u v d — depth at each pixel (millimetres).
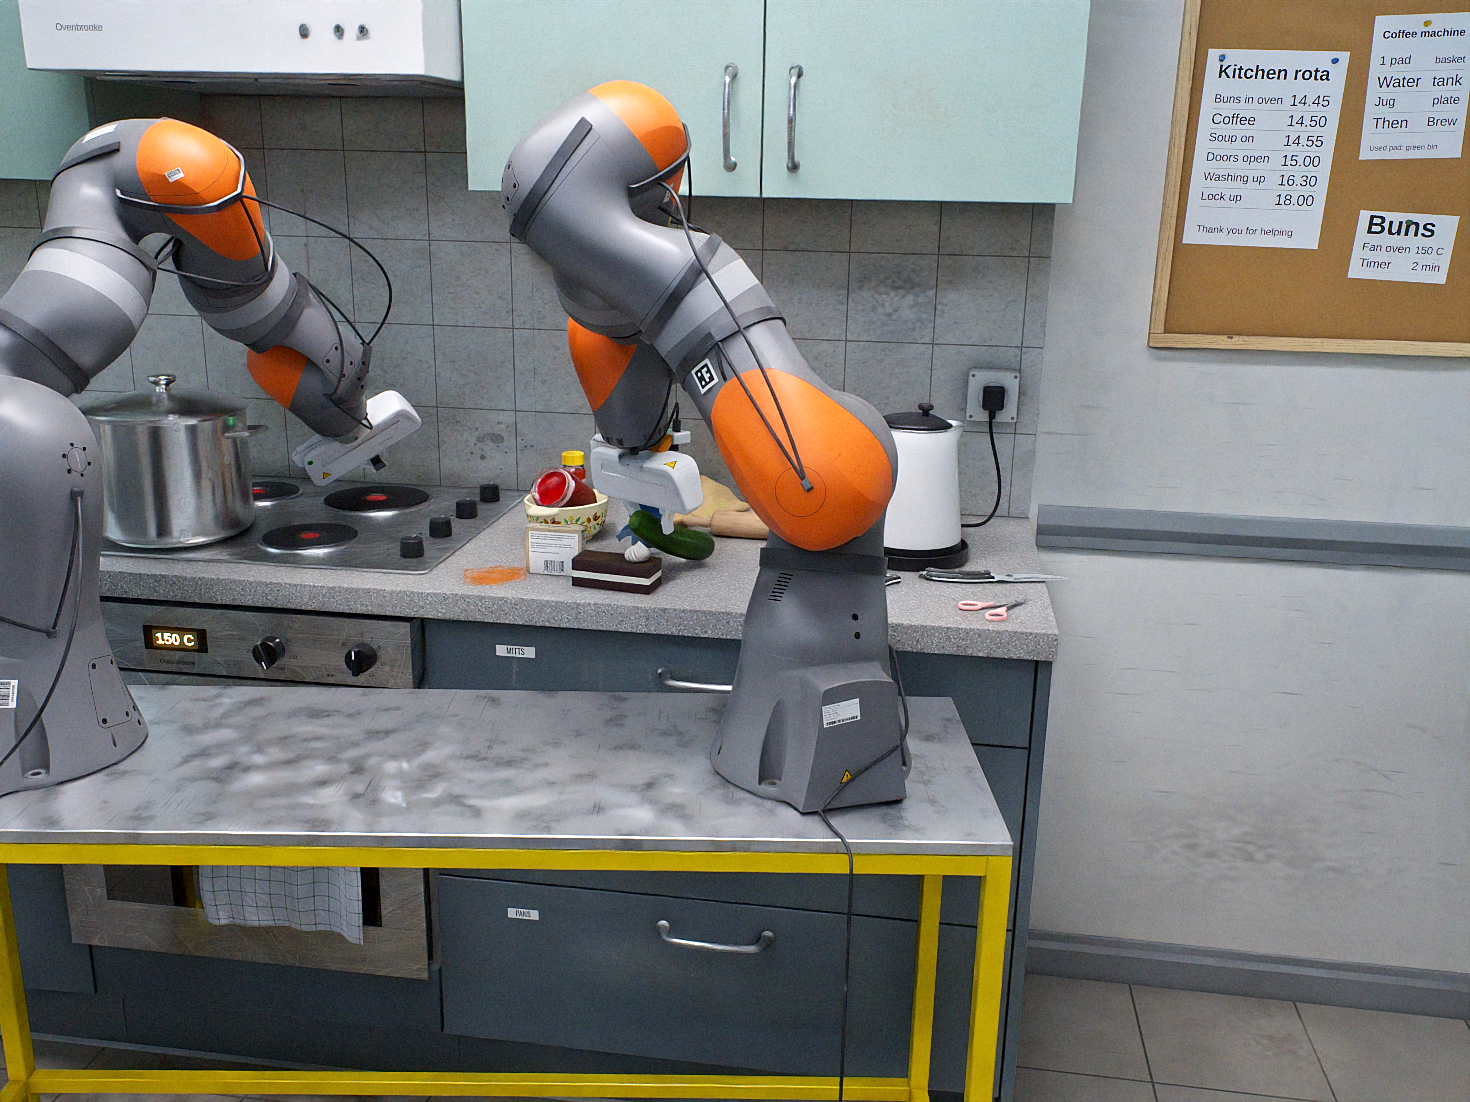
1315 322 2150
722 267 1405
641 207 1460
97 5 1845
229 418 2019
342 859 1390
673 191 1413
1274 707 2346
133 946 2093
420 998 2089
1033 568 2015
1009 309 2219
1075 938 2521
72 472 1430
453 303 2361
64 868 2071
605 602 1816
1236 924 2471
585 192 1379
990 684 1803
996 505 2250
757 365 1382
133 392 2029
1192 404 2224
